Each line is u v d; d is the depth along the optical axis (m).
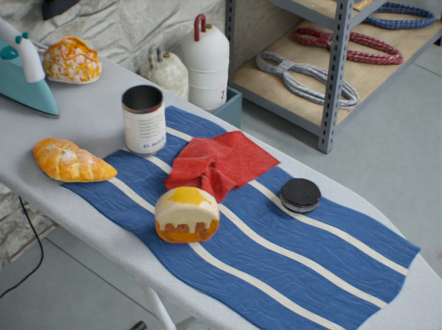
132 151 1.535
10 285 2.424
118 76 1.707
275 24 3.128
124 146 1.556
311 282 1.336
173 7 2.559
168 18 2.565
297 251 1.382
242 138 1.576
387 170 2.822
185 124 1.603
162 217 1.339
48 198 1.454
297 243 1.395
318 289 1.326
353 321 1.281
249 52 3.068
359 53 3.081
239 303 1.302
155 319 2.357
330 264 1.364
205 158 1.482
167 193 1.356
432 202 2.718
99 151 1.544
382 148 2.901
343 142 2.917
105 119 1.609
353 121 3.001
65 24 2.199
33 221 2.485
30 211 2.451
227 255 1.372
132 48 2.490
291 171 1.520
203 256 1.370
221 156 1.515
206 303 1.302
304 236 1.407
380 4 2.663
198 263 1.359
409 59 3.129
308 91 2.910
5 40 1.584
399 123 3.001
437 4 3.604
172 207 1.331
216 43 2.525
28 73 1.574
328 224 1.426
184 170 1.470
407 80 3.189
